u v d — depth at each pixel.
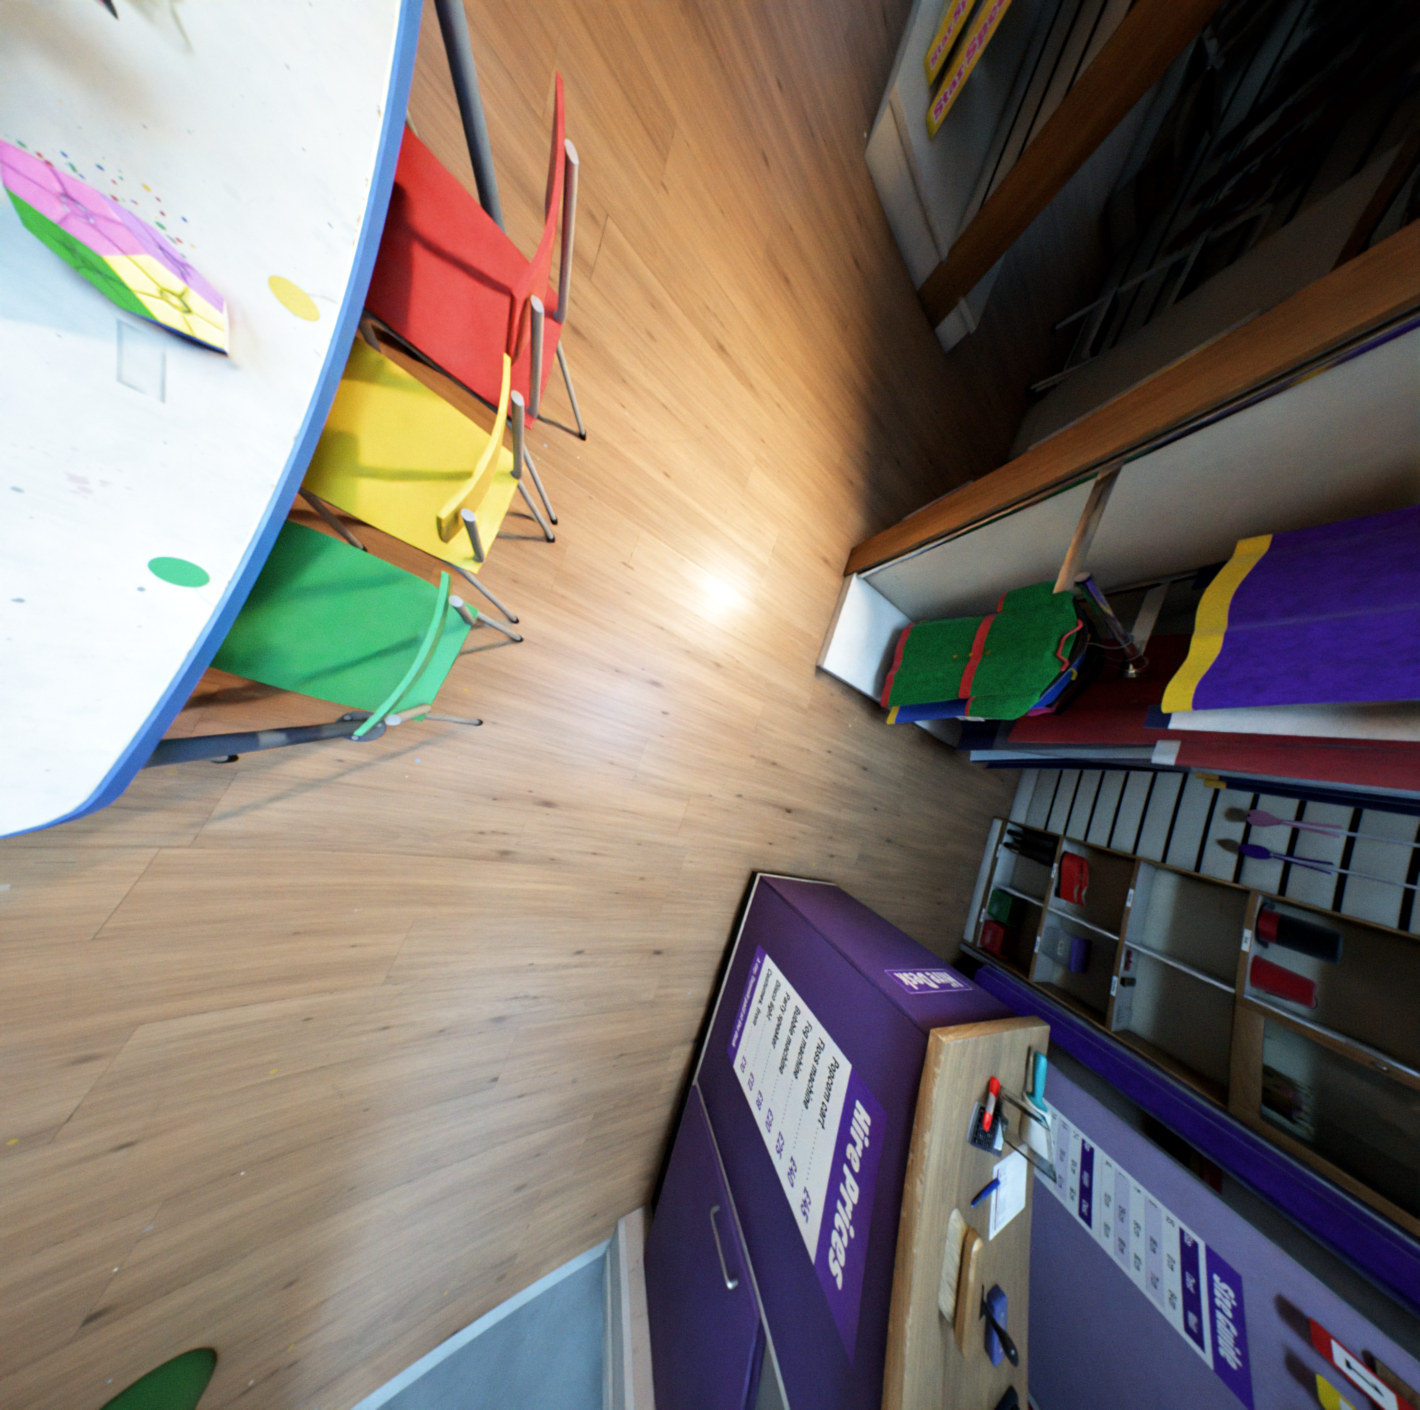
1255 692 0.862
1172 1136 2.063
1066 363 2.197
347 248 0.453
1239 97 2.293
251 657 0.603
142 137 0.403
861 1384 0.805
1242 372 0.803
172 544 0.409
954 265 1.622
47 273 0.384
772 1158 1.061
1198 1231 1.344
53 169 0.349
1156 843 2.299
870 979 0.963
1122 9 1.285
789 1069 1.089
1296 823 1.969
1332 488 0.938
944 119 1.497
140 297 0.370
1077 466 0.970
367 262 0.468
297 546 0.615
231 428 0.420
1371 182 1.574
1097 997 2.312
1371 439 0.856
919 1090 0.795
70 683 0.394
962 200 1.600
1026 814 2.812
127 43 0.403
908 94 1.403
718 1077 1.328
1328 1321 1.219
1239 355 0.818
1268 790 1.310
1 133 0.380
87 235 0.353
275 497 0.435
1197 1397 1.330
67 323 0.387
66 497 0.388
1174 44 1.265
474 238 0.697
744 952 1.415
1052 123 1.363
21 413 0.380
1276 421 0.843
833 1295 0.868
